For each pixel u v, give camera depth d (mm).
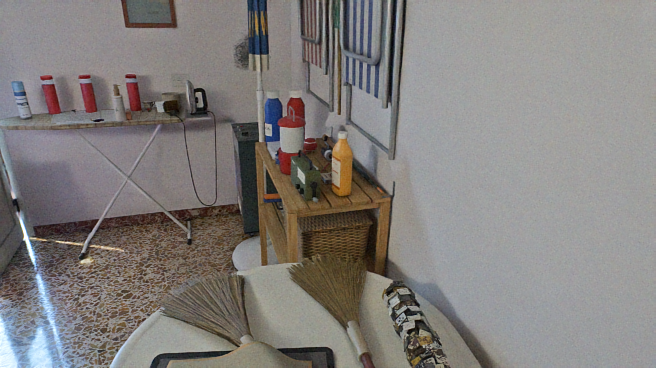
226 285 1329
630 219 727
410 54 1394
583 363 853
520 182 970
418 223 1460
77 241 2934
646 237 704
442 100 1241
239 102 3050
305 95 2762
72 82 2689
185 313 1204
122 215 3114
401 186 1557
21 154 2761
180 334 1163
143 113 2677
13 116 2665
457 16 1132
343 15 1744
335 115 2210
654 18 657
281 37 2963
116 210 3087
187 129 3014
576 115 809
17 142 2727
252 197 2876
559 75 837
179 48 2797
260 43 2192
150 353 1099
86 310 2299
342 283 1348
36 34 2536
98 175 2955
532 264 961
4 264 2606
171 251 2846
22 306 2317
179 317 1198
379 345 1142
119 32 2660
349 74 1823
